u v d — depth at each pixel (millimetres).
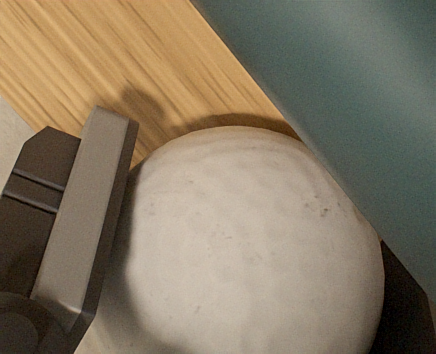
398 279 119
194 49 127
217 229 101
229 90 129
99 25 131
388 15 69
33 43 138
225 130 117
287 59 72
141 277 102
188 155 111
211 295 98
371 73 70
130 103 138
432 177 73
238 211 102
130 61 133
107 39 132
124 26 129
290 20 70
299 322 99
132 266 103
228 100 131
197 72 130
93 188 100
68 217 95
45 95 144
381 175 74
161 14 126
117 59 134
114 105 139
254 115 131
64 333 87
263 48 73
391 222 78
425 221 75
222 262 99
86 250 92
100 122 111
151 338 100
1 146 168
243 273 99
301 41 70
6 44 140
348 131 73
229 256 99
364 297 106
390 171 73
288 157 111
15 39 139
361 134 72
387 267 124
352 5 68
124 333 103
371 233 112
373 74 70
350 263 105
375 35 69
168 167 110
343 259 104
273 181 106
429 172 72
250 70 79
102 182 102
